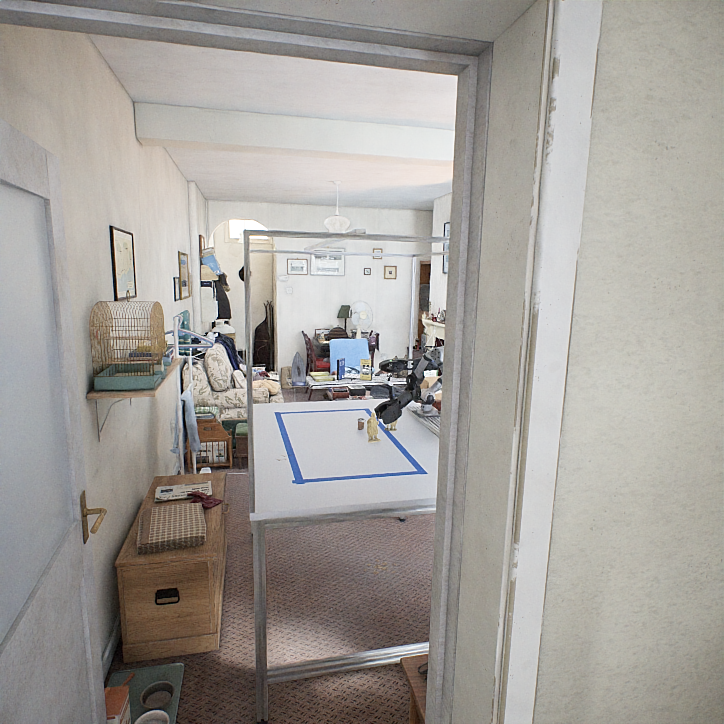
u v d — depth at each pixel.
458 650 0.785
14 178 1.036
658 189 0.587
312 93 2.776
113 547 2.344
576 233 0.559
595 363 0.612
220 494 2.778
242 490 3.974
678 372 0.642
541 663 0.680
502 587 0.643
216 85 2.685
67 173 1.845
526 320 0.581
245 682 2.119
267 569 2.927
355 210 7.417
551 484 0.613
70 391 1.367
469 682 0.747
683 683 0.748
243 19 0.584
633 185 0.579
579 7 0.513
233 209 7.043
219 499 2.700
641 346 0.622
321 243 2.366
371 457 2.296
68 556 1.307
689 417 0.659
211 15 0.576
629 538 0.674
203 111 3.062
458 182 0.712
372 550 3.150
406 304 7.855
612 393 0.625
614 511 0.660
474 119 0.683
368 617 2.536
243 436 4.314
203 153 4.254
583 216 0.572
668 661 0.732
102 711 1.595
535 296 0.565
